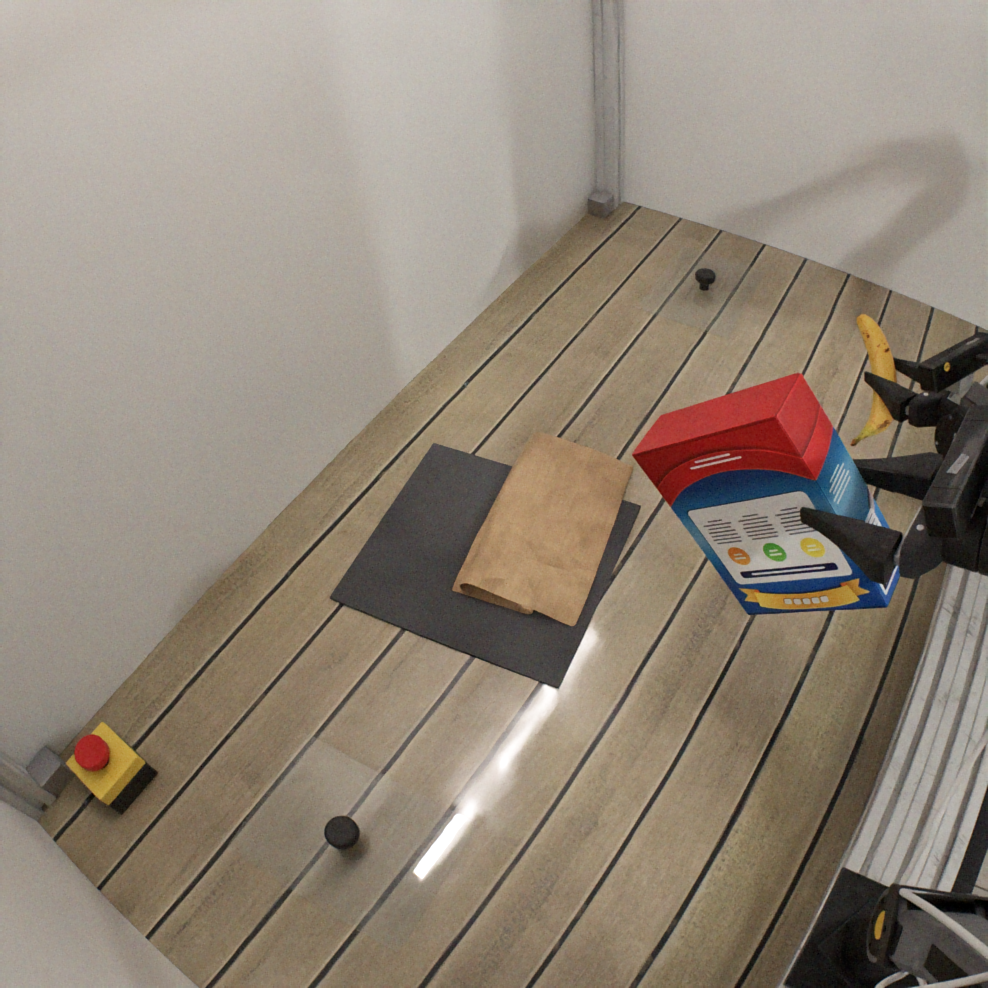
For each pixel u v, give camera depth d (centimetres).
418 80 87.9
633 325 119.0
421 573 92.6
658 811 71.7
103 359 67.8
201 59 61.7
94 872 70.5
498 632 86.6
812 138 111.1
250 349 84.6
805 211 121.8
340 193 86.0
